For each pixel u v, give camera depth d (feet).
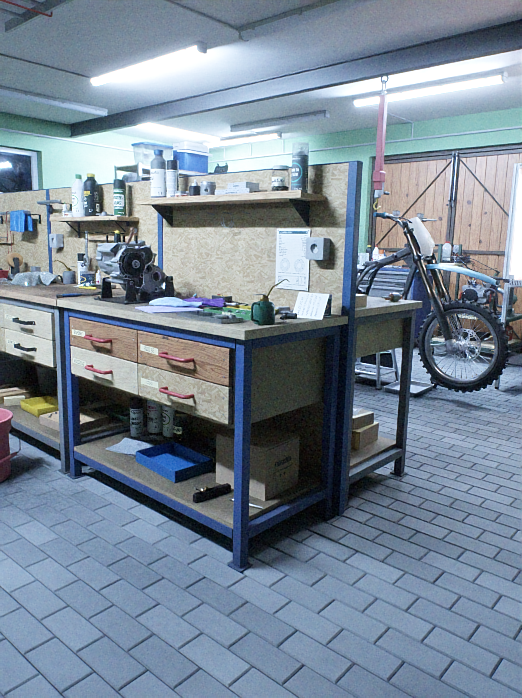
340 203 7.220
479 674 4.984
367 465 8.458
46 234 12.352
